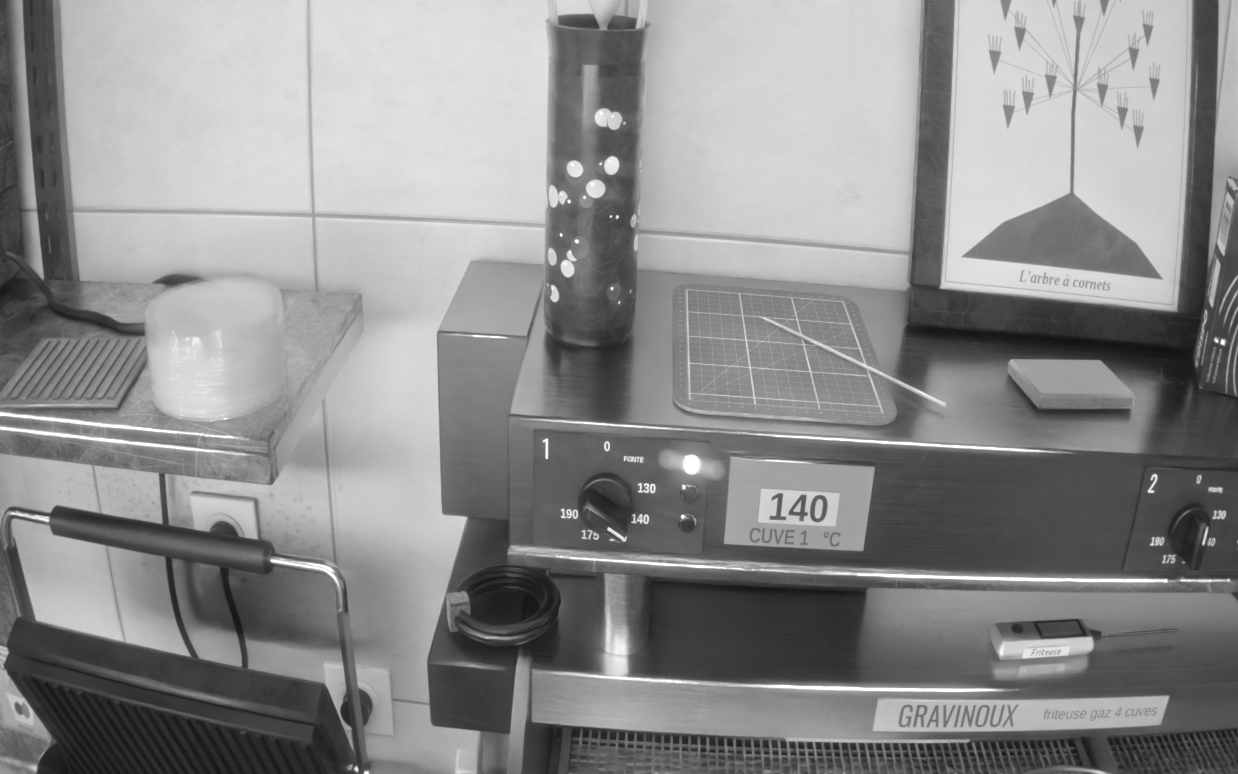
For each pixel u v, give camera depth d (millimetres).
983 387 852
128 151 1016
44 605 1218
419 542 1157
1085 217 934
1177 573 798
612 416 776
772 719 903
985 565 799
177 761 994
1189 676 895
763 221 1023
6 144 972
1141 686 887
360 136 1007
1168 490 770
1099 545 791
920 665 917
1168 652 927
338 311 999
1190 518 768
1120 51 910
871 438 767
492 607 964
